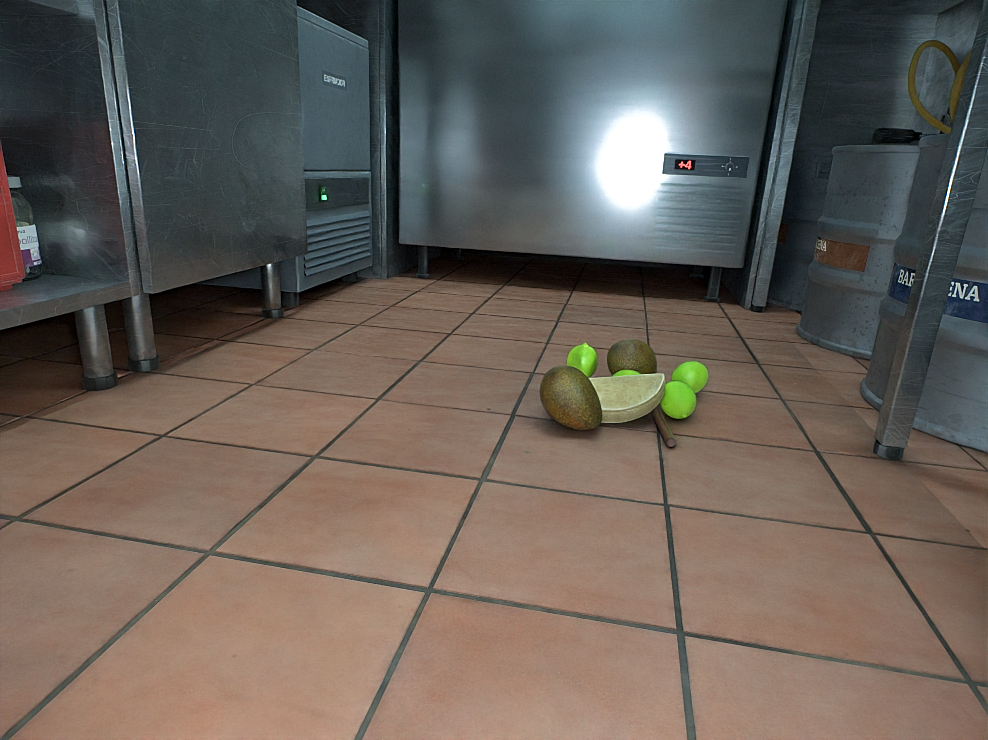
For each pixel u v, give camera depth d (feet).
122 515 1.992
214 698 1.342
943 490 2.411
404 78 5.615
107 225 2.898
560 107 5.432
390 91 5.700
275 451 2.480
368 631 1.553
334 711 1.325
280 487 2.214
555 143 5.526
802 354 4.188
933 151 2.925
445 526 2.016
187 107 3.119
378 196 5.878
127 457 2.375
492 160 5.674
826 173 5.553
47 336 3.797
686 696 1.411
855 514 2.217
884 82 6.671
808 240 5.419
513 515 2.098
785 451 2.691
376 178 5.832
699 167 5.349
